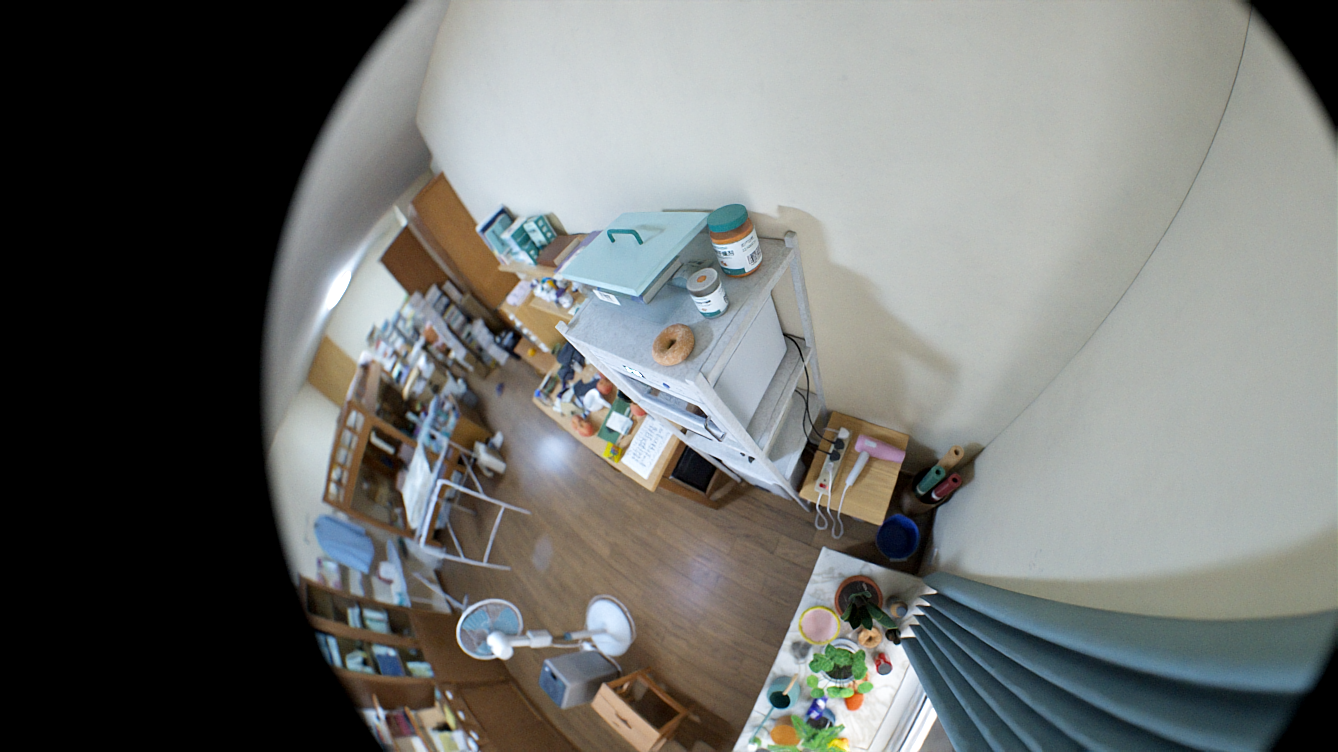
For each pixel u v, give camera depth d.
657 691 1.105
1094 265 0.413
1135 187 0.265
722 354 0.522
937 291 0.640
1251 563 0.074
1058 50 0.174
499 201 0.823
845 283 0.727
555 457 2.022
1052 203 0.370
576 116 0.442
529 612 1.362
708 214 0.546
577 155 0.560
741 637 1.418
